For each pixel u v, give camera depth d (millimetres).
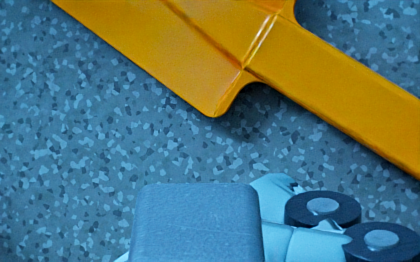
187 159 384
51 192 398
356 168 367
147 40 378
